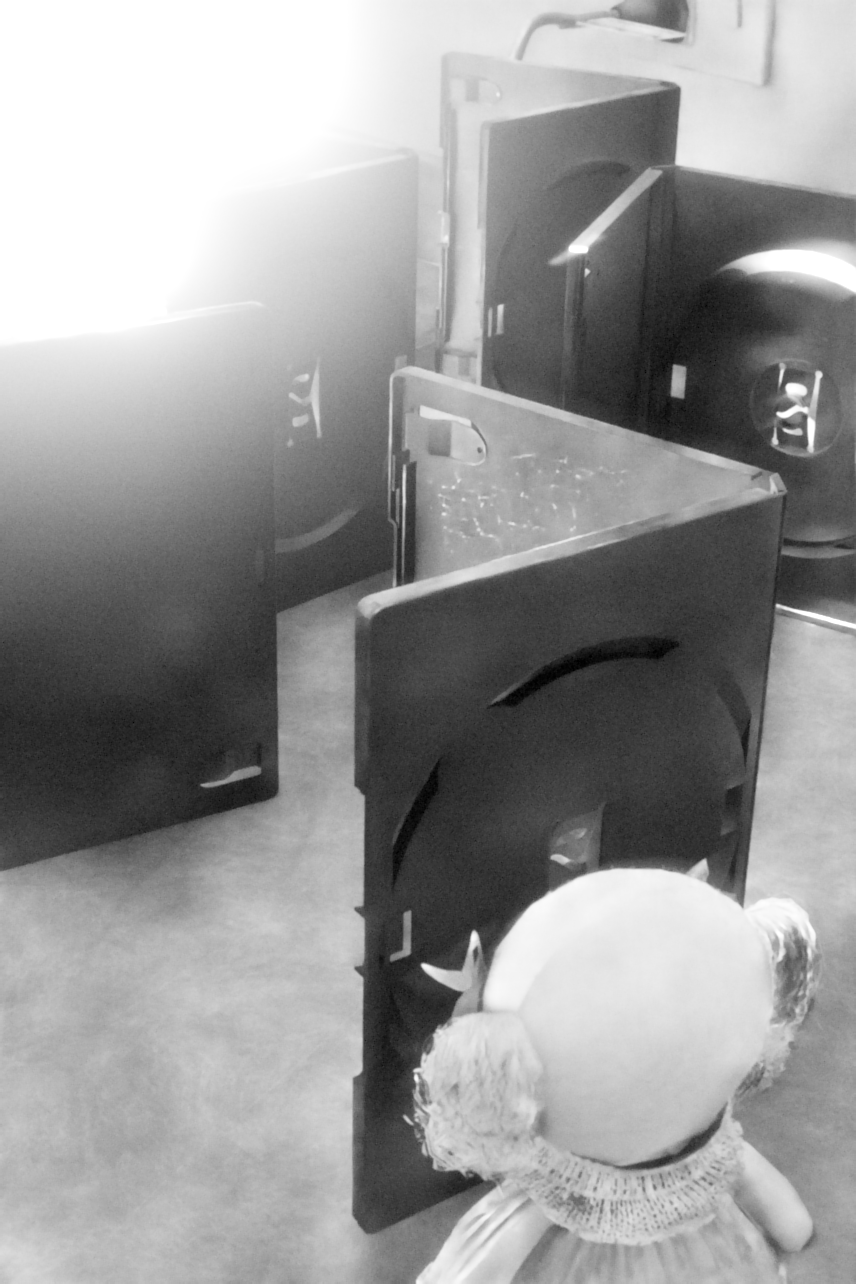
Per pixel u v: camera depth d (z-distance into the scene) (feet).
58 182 4.364
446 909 1.727
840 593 2.954
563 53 4.193
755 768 1.901
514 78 3.521
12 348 2.098
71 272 4.280
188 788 2.433
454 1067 1.395
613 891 1.457
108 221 4.223
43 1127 1.955
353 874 2.359
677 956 1.413
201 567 2.319
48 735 2.305
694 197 2.854
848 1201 1.887
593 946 1.414
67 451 2.176
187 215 2.608
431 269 4.560
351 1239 1.829
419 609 1.580
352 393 2.929
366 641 1.566
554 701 1.708
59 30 4.411
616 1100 1.404
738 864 1.942
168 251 2.619
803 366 2.855
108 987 2.156
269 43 3.901
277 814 2.474
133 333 2.160
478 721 1.664
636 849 1.845
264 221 2.703
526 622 1.654
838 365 2.825
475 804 1.699
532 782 1.730
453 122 3.610
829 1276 1.800
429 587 1.590
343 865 2.376
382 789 1.630
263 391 2.268
